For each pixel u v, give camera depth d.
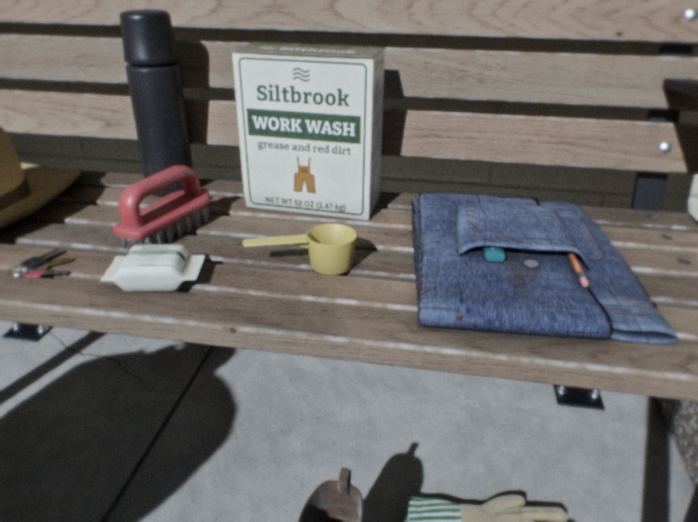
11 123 0.965
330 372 1.202
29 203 0.772
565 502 0.922
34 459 0.991
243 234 0.779
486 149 0.848
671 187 0.995
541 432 1.056
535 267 0.644
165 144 0.850
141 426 1.062
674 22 0.767
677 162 0.810
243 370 1.206
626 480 0.962
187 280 0.668
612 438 1.045
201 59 0.884
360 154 0.774
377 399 1.131
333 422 1.075
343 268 0.680
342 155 0.781
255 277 0.675
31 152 1.184
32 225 0.797
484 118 0.838
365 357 0.576
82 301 0.626
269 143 0.799
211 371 1.202
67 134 0.954
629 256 0.729
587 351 0.555
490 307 0.576
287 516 0.896
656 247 0.759
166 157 0.860
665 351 0.556
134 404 1.113
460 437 1.044
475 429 1.062
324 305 0.639
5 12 0.917
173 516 0.894
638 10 0.770
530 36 0.801
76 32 1.046
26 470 0.970
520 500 0.886
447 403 1.122
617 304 0.602
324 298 0.637
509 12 0.797
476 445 1.027
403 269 0.695
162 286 0.638
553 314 0.567
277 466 0.982
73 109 0.940
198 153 1.120
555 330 0.561
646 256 0.730
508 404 1.121
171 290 0.643
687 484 0.956
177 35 1.017
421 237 0.733
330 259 0.668
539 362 0.544
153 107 0.822
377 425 1.069
